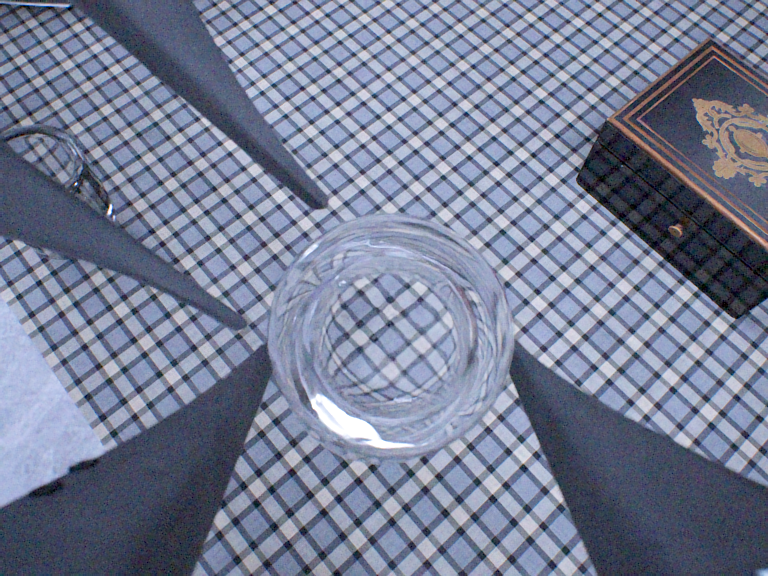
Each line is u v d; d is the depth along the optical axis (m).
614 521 0.097
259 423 0.409
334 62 0.534
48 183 0.137
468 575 0.372
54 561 0.082
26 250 0.459
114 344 0.430
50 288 0.447
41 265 0.454
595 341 0.433
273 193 0.480
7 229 0.133
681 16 0.558
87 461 0.110
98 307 0.441
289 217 0.472
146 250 0.151
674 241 0.438
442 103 0.516
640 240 0.465
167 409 0.412
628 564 0.091
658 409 0.414
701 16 0.558
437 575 0.372
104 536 0.088
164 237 0.464
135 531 0.091
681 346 0.432
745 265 0.399
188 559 0.105
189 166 0.490
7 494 0.390
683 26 0.553
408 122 0.508
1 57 0.535
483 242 0.464
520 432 0.407
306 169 0.489
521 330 0.436
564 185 0.485
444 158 0.494
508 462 0.399
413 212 0.474
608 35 0.548
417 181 0.485
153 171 0.488
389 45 0.542
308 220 0.471
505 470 0.397
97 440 0.404
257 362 0.167
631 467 0.105
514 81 0.526
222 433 0.129
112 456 0.112
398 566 0.374
